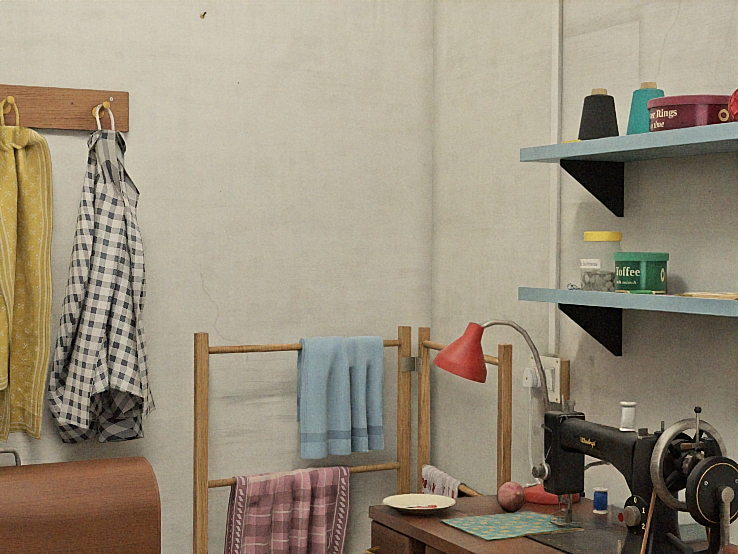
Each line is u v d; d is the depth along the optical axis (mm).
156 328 2879
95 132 2663
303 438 2949
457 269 3059
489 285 2923
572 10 2617
